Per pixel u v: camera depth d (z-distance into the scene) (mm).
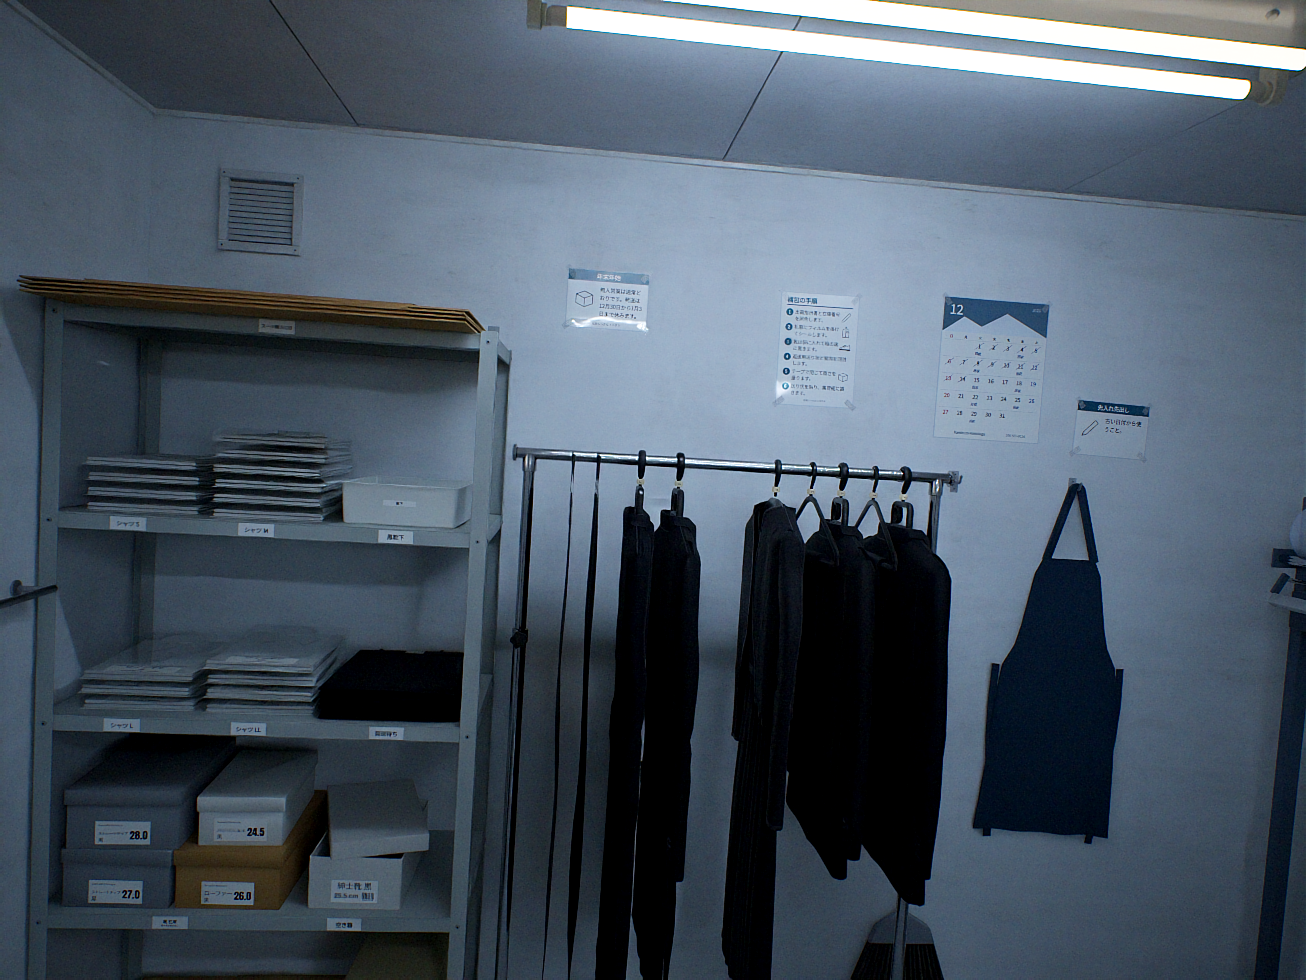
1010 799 2663
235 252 2389
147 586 2407
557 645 2531
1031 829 2679
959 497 2613
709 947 2626
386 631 2485
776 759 1850
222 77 2092
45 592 1861
